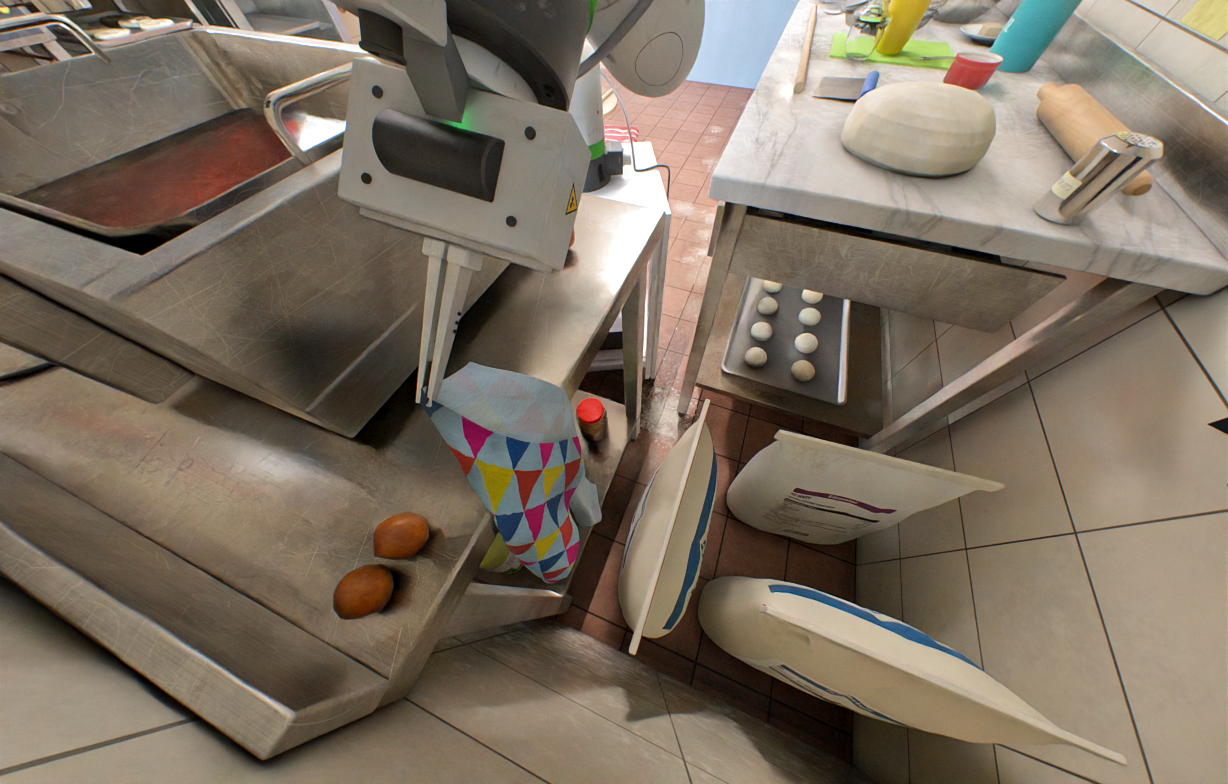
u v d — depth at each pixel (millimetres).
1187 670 373
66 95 352
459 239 213
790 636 472
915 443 929
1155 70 588
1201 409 425
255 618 232
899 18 816
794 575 1005
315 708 176
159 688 176
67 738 135
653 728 441
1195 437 422
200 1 1675
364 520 288
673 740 430
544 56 176
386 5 125
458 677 338
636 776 302
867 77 745
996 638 575
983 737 440
